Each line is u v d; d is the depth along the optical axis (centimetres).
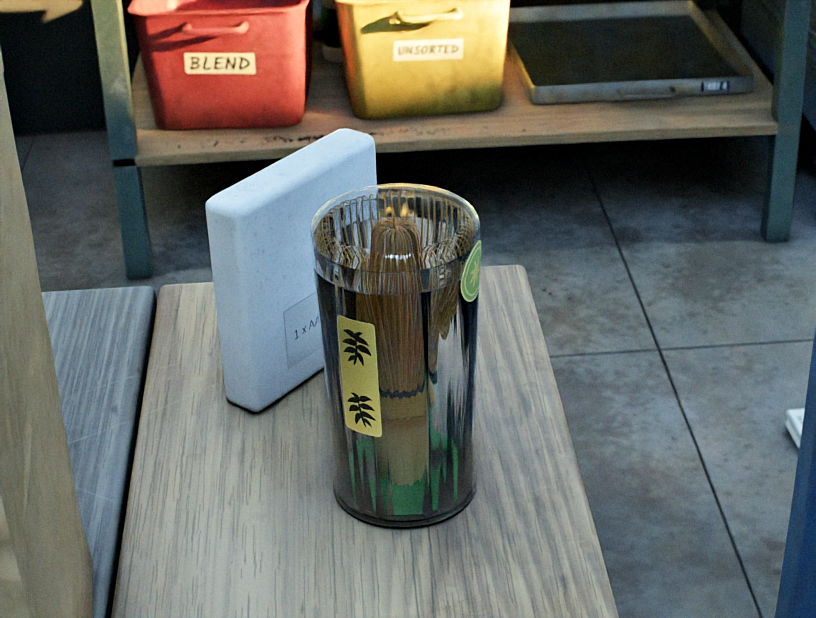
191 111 239.5
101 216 265.2
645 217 258.7
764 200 248.8
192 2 255.9
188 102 238.6
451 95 241.9
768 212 246.9
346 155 67.3
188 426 67.2
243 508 61.9
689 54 264.6
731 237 251.6
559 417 67.0
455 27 235.1
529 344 72.4
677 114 242.1
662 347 222.0
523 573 57.8
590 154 281.8
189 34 227.9
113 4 221.0
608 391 212.4
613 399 210.6
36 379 48.2
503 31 237.5
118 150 233.1
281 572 58.3
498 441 65.5
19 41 288.7
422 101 241.9
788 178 243.4
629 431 203.7
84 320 75.6
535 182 271.8
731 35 274.1
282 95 237.6
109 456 65.3
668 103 246.2
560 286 238.7
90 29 288.6
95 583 57.9
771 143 242.3
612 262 245.1
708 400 209.6
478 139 236.4
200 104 238.7
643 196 265.8
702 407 208.1
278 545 59.8
